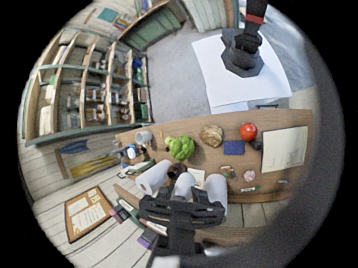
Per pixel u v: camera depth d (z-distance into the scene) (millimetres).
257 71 219
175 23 749
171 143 427
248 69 236
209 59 301
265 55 171
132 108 1179
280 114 228
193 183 246
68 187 436
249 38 102
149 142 555
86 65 432
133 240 199
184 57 1101
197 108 1244
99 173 892
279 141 244
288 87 166
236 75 275
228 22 447
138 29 727
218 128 352
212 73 318
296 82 409
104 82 846
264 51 163
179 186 213
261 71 214
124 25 494
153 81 1470
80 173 649
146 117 1485
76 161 648
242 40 128
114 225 254
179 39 1012
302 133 167
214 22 538
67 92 458
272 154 268
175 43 1070
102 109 814
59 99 371
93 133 884
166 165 496
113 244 146
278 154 253
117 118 1217
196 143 441
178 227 74
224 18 405
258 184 327
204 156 437
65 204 205
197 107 1240
